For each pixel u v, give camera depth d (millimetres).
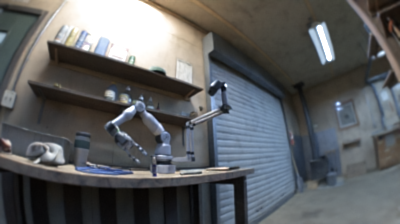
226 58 2059
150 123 824
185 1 1737
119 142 589
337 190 1925
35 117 661
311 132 3387
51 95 708
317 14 1703
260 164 2057
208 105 1738
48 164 339
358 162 2464
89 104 887
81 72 971
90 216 716
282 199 2209
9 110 509
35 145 321
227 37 2407
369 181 1520
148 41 1504
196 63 1892
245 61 2387
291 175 2722
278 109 3228
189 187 1290
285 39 2357
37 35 722
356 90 2852
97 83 1051
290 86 4064
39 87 597
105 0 1257
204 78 1900
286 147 2929
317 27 1659
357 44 2047
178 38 1825
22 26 602
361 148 2504
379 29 437
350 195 1430
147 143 1193
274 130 2735
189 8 1851
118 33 1286
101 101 855
